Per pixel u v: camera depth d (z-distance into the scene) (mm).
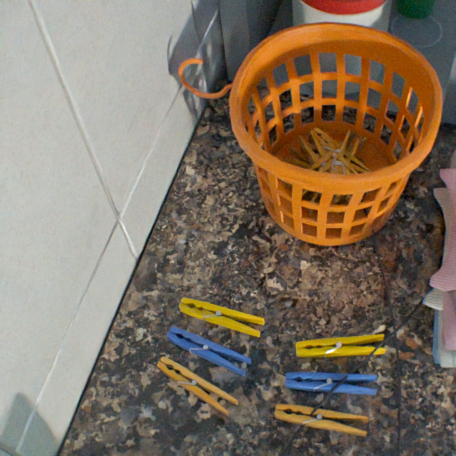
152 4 513
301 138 611
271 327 565
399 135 602
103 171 498
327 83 795
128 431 527
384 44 559
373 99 803
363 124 670
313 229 607
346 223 558
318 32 571
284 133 672
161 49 553
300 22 744
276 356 551
